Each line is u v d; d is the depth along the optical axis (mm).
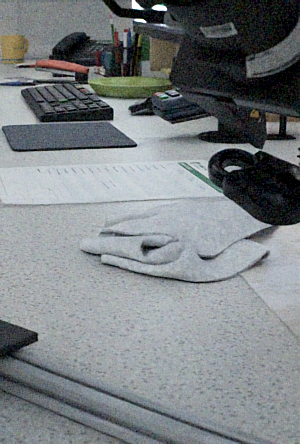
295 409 470
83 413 447
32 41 2851
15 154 1187
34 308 616
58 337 566
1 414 459
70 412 453
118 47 2025
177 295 648
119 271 701
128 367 522
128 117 1542
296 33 428
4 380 483
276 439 437
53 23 2849
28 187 987
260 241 784
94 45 2685
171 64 2451
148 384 500
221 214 774
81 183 1011
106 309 617
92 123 1443
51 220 851
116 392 446
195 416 421
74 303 628
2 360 481
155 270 683
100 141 1272
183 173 1074
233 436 403
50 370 474
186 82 479
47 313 607
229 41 410
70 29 2867
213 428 410
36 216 865
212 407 472
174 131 1396
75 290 655
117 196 947
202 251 723
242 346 555
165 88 1826
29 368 471
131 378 507
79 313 609
